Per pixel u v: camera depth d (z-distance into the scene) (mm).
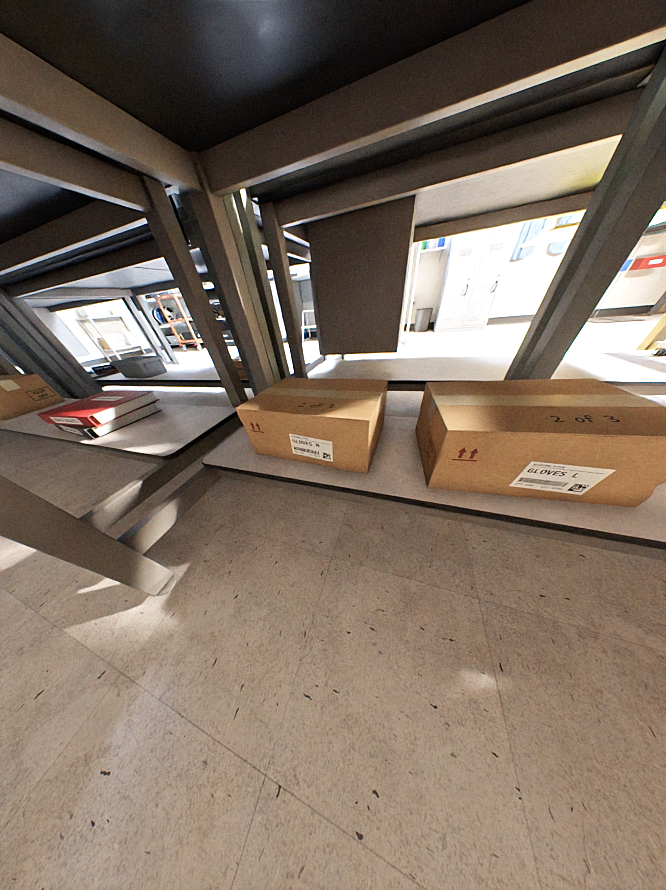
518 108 378
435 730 277
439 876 208
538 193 768
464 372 864
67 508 704
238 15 216
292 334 824
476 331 2625
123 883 220
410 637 354
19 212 502
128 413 759
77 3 195
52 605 454
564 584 393
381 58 271
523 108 377
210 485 531
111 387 2109
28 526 257
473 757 259
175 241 499
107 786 267
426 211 809
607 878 200
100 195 387
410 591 409
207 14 212
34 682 355
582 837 216
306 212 591
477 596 392
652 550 290
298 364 902
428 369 945
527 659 321
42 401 1053
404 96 291
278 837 231
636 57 324
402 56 271
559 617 356
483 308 2511
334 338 1020
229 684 331
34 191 437
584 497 315
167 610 424
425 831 226
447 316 2664
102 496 736
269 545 519
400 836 225
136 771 274
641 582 384
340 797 246
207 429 666
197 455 646
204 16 214
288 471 454
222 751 280
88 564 316
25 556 564
